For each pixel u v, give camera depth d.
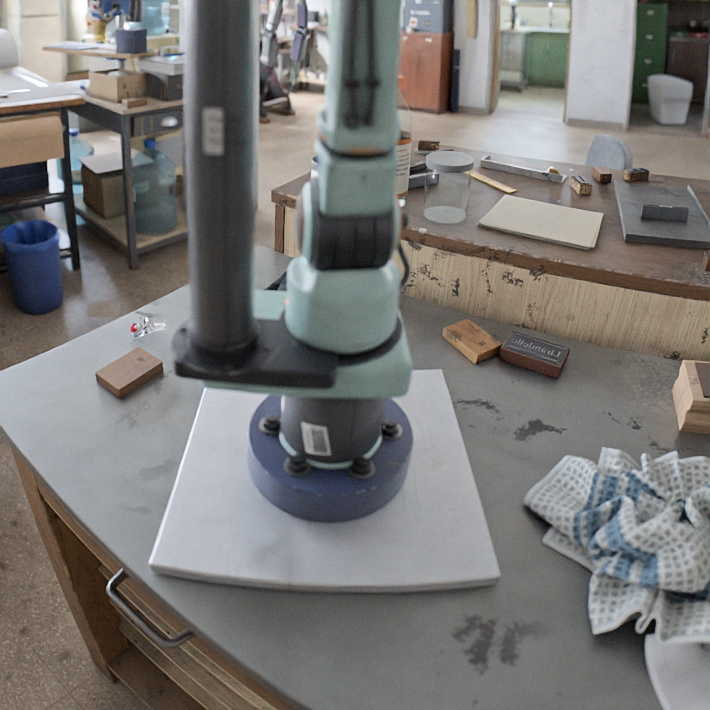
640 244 0.668
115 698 0.506
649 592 0.197
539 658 0.188
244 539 0.331
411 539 0.320
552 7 7.416
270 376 0.350
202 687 0.413
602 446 0.395
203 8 0.351
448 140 4.711
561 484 0.357
